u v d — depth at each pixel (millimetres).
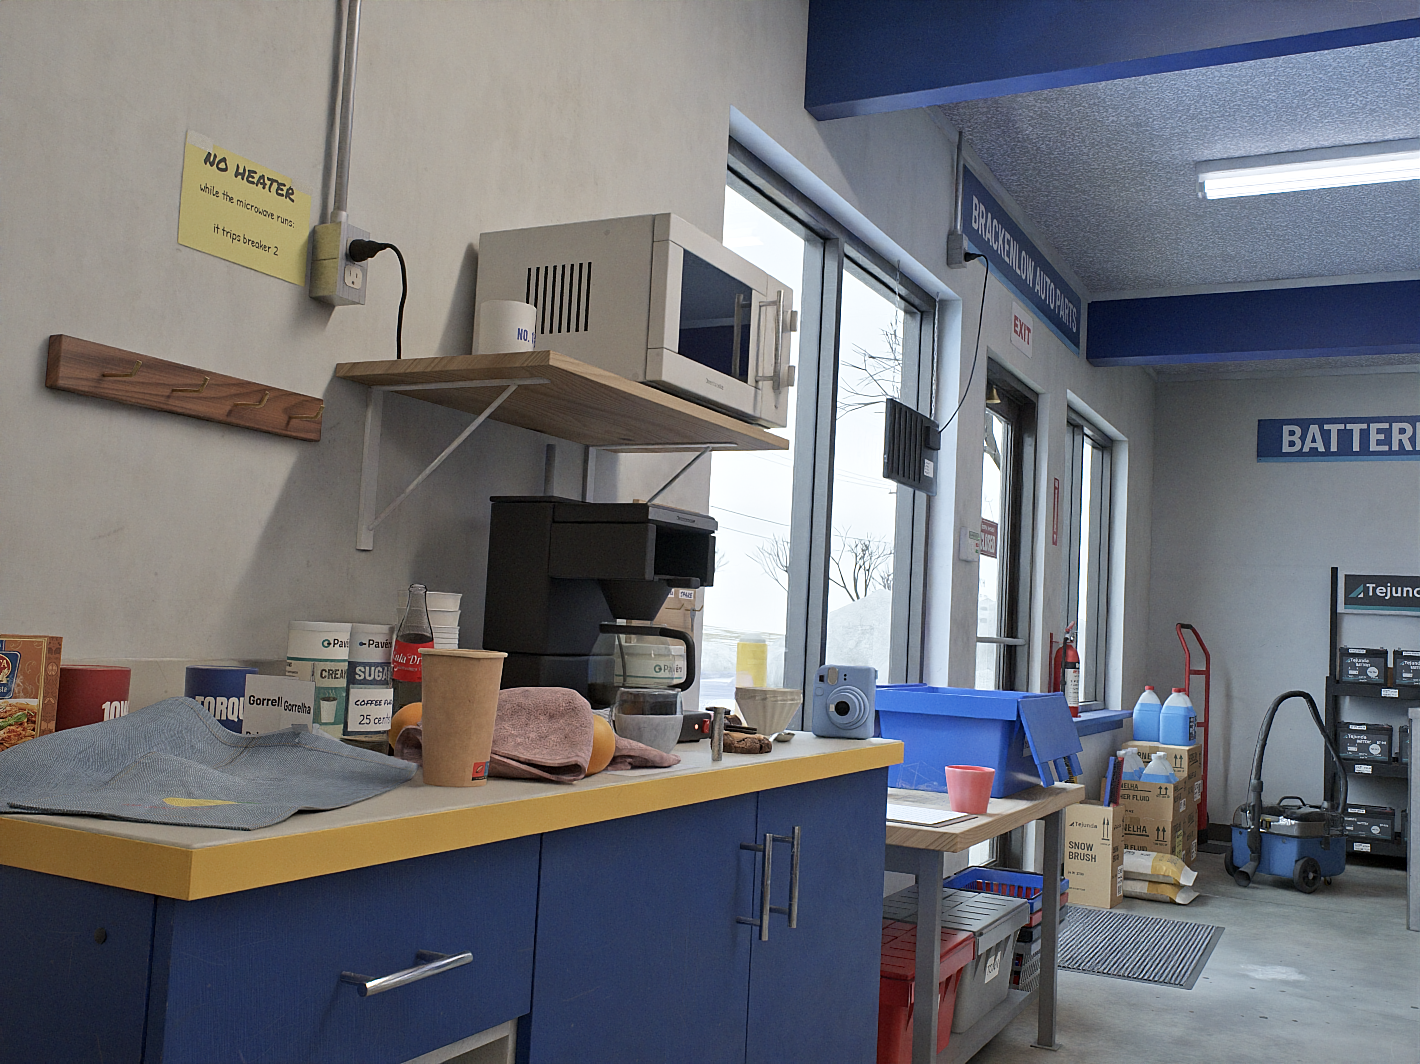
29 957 1002
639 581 1946
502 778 1417
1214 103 4135
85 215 1531
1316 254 5610
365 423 1948
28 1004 998
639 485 2654
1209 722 7887
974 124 4401
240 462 1740
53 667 1334
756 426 2358
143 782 1152
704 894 1665
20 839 1009
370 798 1211
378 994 1132
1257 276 5977
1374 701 7500
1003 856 5579
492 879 1274
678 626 2771
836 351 3796
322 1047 1074
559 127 2387
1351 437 7668
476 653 1323
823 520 3747
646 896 1536
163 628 1635
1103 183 4892
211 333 1695
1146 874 5792
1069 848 5665
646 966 1538
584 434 2337
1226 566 7921
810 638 3733
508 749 1423
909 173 4079
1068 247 5691
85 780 1196
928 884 2666
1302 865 6149
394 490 2007
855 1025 2139
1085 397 6393
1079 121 4331
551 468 2330
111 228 1562
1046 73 3078
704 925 1666
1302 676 7680
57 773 1189
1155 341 6245
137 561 1600
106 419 1559
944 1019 3060
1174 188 4906
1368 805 7255
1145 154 4587
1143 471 7863
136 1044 943
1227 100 4108
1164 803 6191
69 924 986
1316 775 7601
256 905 1010
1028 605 5642
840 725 2216
